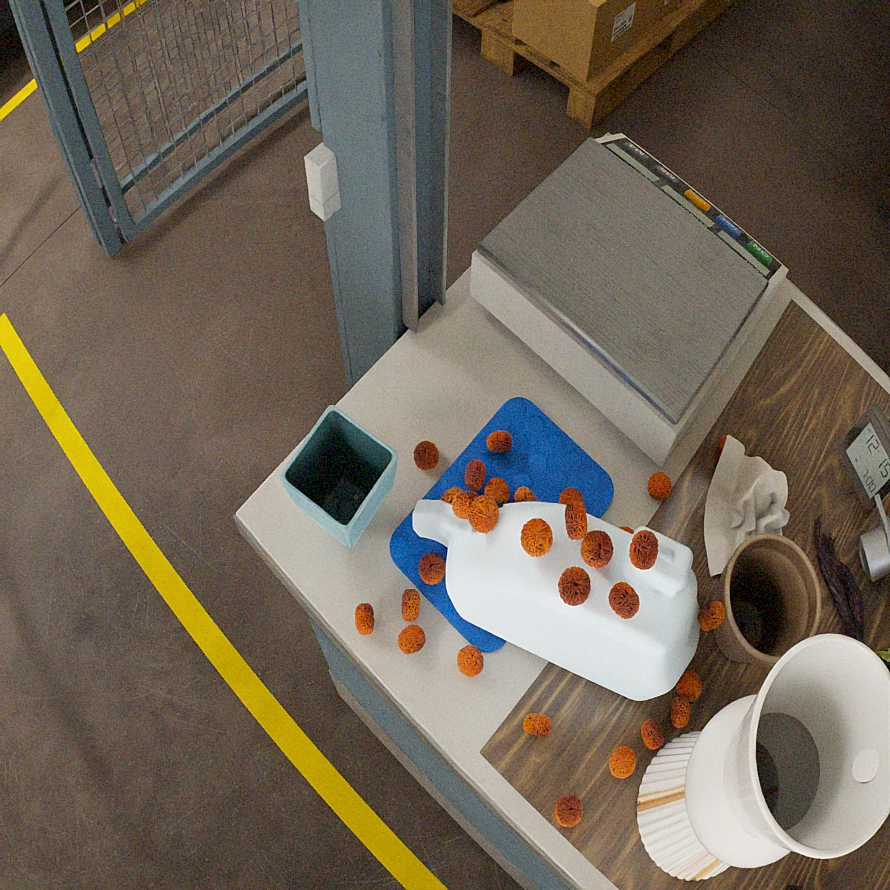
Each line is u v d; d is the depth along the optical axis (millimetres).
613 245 866
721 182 2300
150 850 1503
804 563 715
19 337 2036
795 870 678
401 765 1607
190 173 2177
